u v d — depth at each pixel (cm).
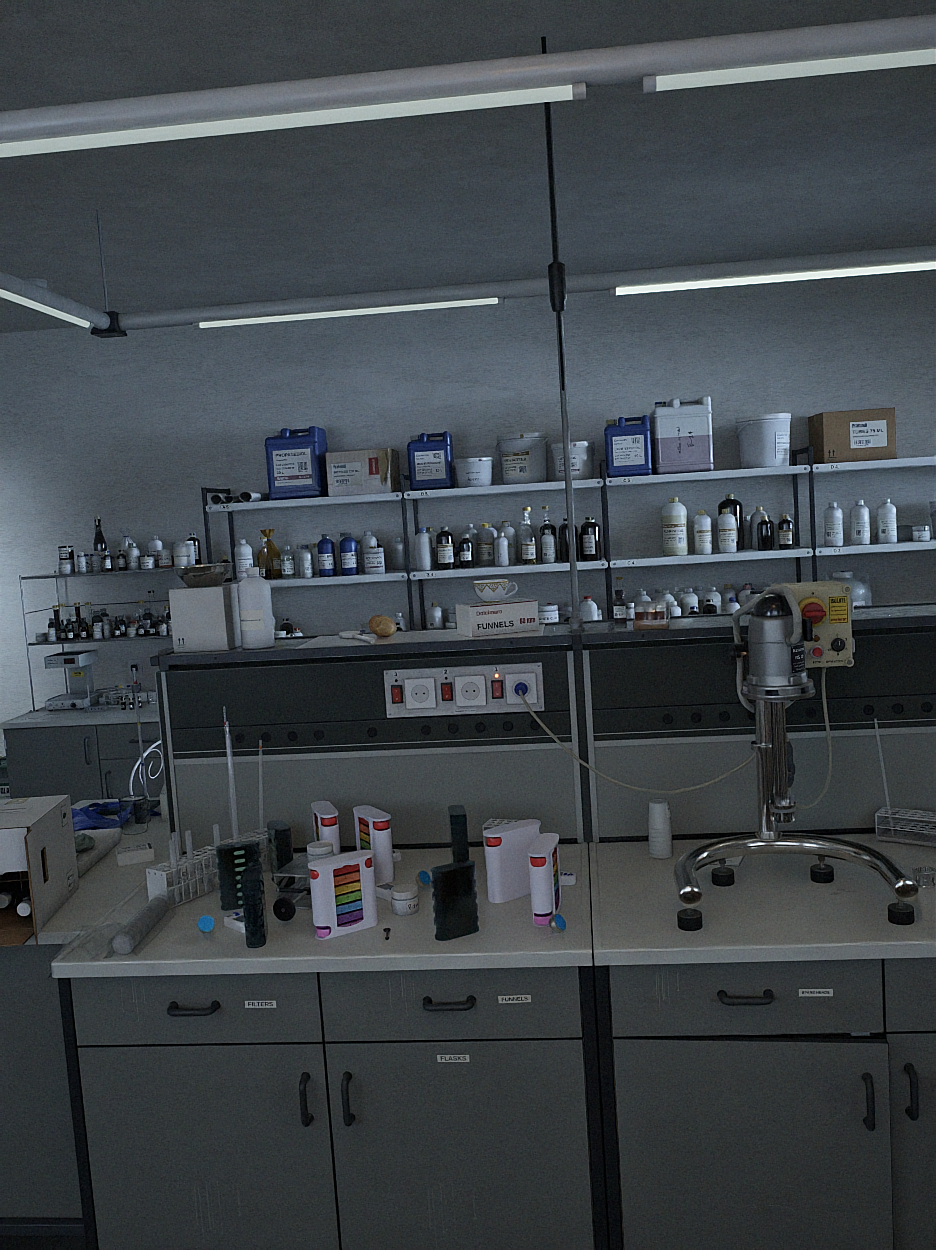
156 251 466.2
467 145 356.8
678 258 545.7
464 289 388.7
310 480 584.9
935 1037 229.0
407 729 306.9
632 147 369.5
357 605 623.7
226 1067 244.4
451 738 306.0
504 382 603.5
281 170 369.9
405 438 611.6
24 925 267.1
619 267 557.9
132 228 428.6
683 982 232.8
